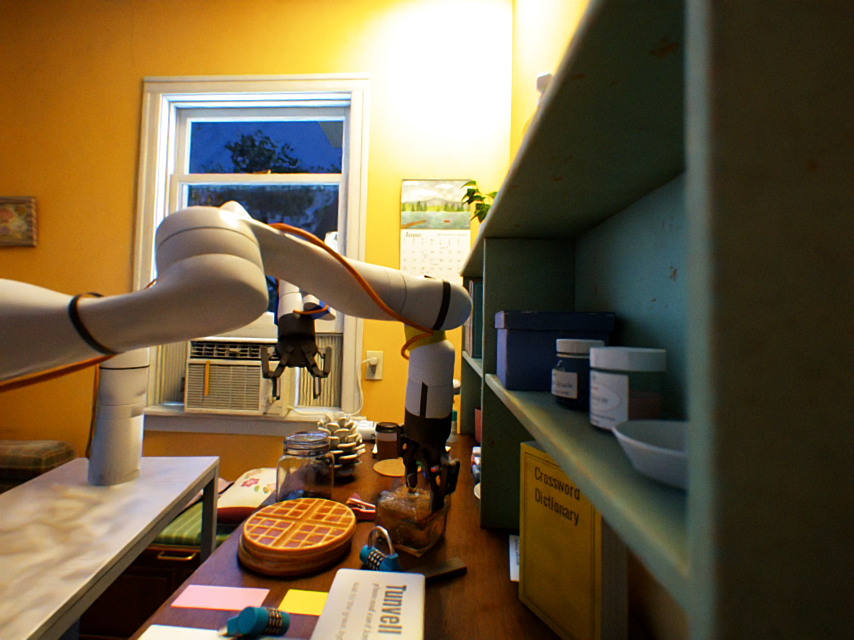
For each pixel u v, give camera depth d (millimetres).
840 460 127
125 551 671
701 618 134
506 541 700
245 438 1712
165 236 364
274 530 643
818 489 127
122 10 1833
